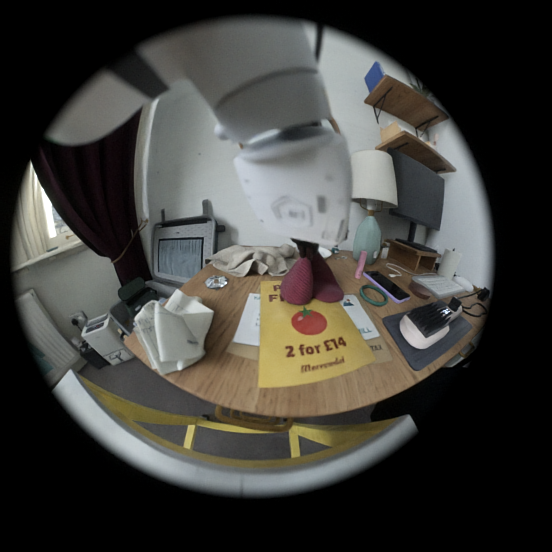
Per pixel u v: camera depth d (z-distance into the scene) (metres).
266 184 0.088
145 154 0.500
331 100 0.227
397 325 0.096
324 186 0.065
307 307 0.186
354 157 0.240
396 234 0.393
